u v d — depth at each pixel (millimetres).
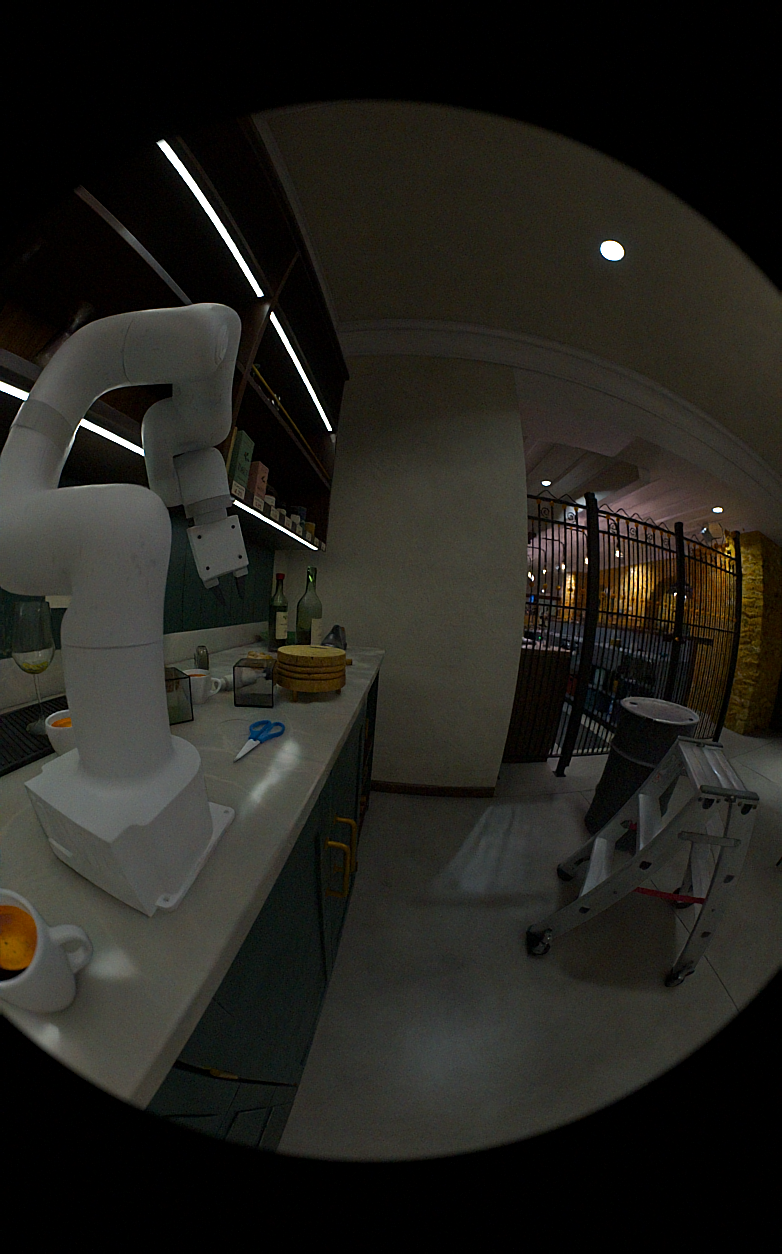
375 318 1245
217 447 521
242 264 315
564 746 1745
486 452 1437
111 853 92
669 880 566
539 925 568
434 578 1538
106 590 128
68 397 108
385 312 1185
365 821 1371
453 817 1408
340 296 1048
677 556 1494
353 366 1475
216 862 169
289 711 528
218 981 78
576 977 349
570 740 1716
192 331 130
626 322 670
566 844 1061
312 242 608
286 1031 149
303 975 260
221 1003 73
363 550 1573
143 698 154
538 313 929
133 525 136
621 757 1043
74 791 114
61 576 119
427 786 1625
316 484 1268
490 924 694
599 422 1307
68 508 110
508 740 1995
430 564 1535
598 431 1406
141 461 380
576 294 662
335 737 438
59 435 118
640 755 937
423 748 1620
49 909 54
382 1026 317
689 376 735
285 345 685
